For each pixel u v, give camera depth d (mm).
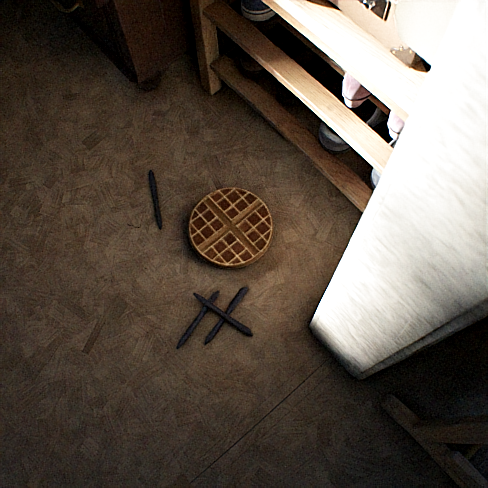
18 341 1102
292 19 795
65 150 1241
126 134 1251
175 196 1198
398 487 997
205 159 1225
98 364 1085
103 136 1250
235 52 1219
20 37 1355
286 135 1108
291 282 1131
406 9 422
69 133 1256
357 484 1001
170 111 1267
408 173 411
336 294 780
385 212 487
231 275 1138
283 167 1215
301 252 1151
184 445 1032
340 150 1075
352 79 853
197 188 1203
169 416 1050
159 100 1278
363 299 699
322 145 1084
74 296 1130
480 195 355
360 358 918
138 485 1009
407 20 430
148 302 1124
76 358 1089
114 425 1046
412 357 1076
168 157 1229
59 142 1249
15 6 1392
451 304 501
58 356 1091
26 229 1181
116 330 1106
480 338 1084
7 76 1315
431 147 365
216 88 1267
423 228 450
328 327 951
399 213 467
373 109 1110
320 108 930
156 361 1085
